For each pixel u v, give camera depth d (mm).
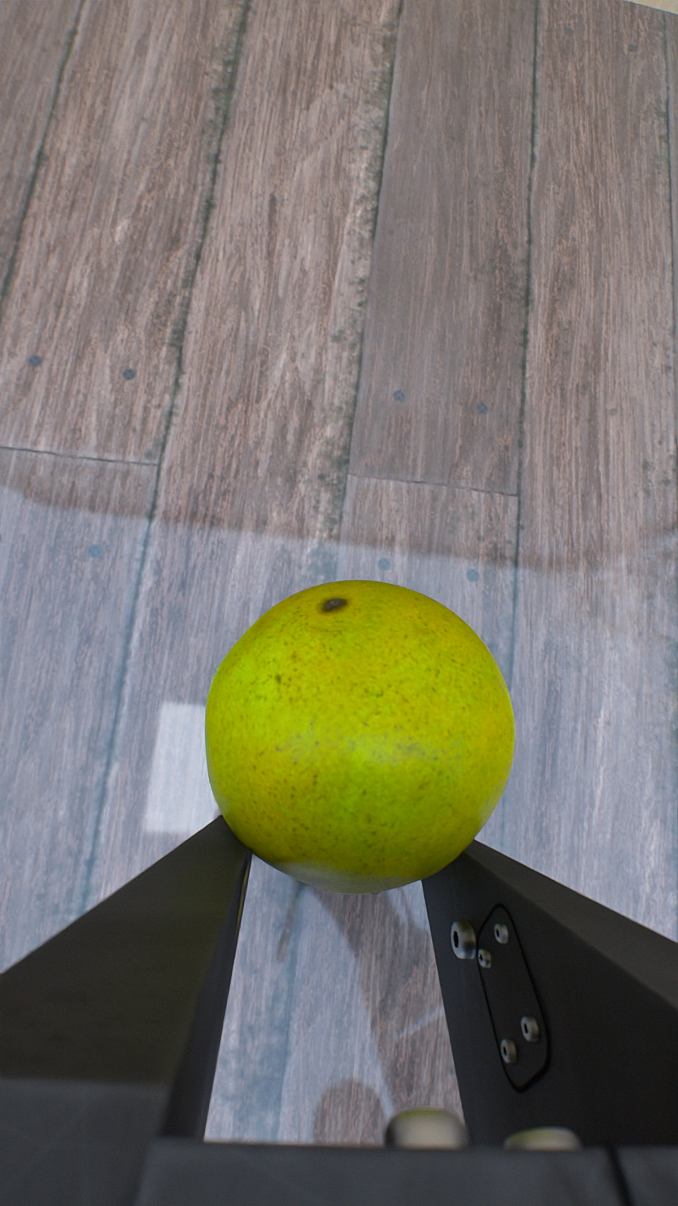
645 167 176
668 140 179
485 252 162
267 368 147
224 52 163
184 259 150
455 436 151
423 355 154
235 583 137
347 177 161
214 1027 58
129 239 149
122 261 148
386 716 68
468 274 160
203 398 144
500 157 169
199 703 131
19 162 149
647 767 142
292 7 169
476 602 144
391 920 128
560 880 134
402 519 145
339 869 69
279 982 123
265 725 72
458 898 92
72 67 156
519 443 153
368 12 173
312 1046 122
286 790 68
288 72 165
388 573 142
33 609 130
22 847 121
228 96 161
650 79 183
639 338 164
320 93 165
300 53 167
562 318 162
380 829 67
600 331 162
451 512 147
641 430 158
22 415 137
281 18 168
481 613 143
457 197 164
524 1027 62
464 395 153
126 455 139
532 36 179
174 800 127
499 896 76
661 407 161
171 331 146
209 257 151
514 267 163
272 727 71
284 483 143
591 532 151
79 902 121
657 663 147
